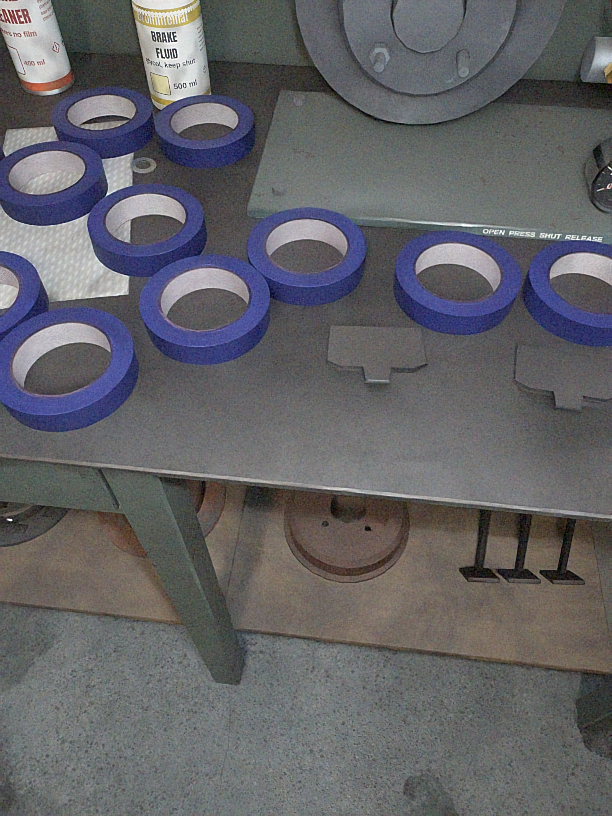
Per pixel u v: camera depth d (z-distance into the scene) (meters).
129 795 1.092
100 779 1.106
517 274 0.558
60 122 0.696
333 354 0.518
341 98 0.760
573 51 0.779
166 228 0.633
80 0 0.795
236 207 0.654
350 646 1.240
